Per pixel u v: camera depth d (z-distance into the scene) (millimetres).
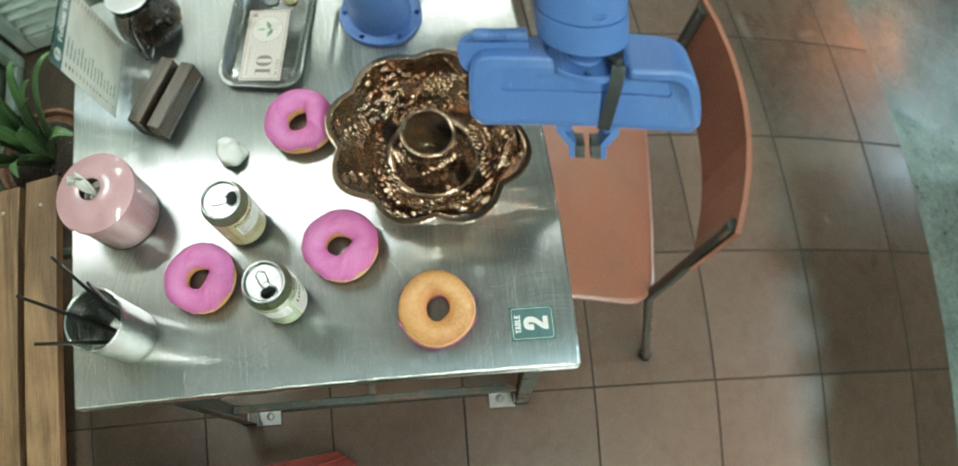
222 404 1665
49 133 1812
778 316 1519
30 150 1719
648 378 1623
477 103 590
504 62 544
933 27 1287
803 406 1497
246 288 1012
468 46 553
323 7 1103
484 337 1024
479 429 1741
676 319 1603
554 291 995
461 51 560
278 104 1081
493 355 1019
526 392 1522
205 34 1161
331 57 1097
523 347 1007
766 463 1526
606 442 1651
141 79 1191
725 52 847
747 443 1543
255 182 1127
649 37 510
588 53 491
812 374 1489
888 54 1364
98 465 2018
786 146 1500
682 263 1045
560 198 1274
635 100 535
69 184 1045
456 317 997
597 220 1254
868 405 1435
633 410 1633
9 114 1690
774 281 1522
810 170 1480
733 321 1558
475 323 1028
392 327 1062
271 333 1113
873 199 1418
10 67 1610
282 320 1073
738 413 1552
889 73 1369
